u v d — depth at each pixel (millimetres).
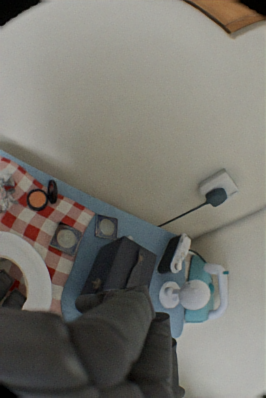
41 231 222
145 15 60
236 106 178
